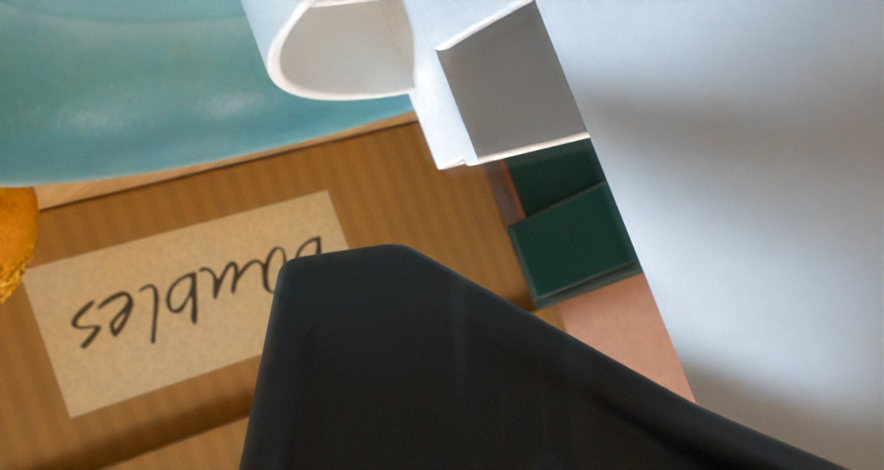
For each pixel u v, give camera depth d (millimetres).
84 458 437
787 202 150
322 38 250
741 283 152
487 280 540
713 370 154
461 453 113
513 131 172
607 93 156
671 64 153
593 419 113
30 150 263
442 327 124
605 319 666
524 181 482
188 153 301
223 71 302
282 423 117
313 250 501
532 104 176
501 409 116
